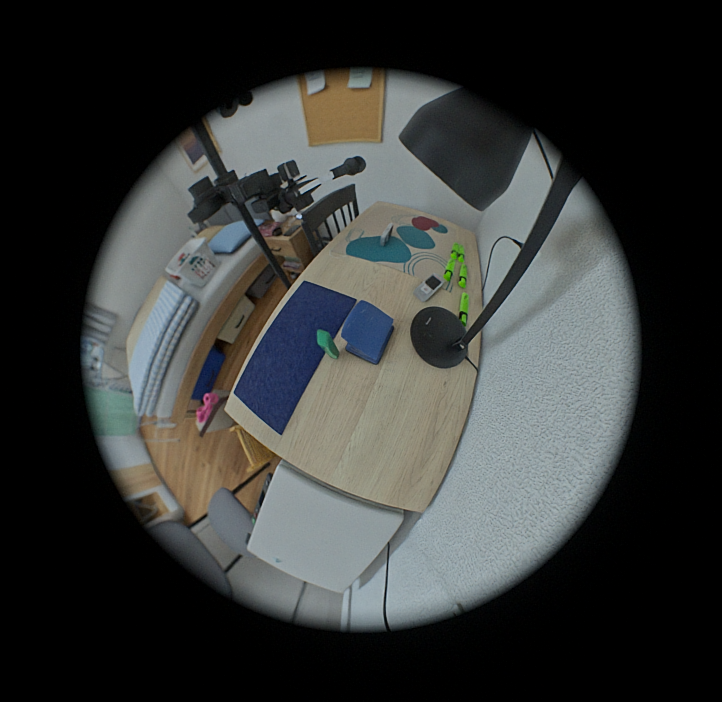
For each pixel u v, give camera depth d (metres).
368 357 0.303
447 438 0.266
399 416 0.285
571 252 0.080
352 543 0.186
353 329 0.267
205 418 0.620
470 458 0.214
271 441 0.264
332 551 0.175
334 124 0.247
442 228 0.497
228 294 0.858
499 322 0.289
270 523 0.194
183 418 0.660
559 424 0.082
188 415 0.724
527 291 0.200
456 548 0.095
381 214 0.517
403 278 0.391
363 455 0.261
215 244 0.750
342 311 0.353
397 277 0.392
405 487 0.235
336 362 0.320
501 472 0.133
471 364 0.315
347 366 0.317
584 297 0.070
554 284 0.128
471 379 0.304
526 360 0.179
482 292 0.406
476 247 0.471
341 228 0.942
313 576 0.131
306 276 0.397
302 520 0.206
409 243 0.443
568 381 0.088
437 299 0.371
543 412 0.114
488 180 0.050
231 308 0.937
